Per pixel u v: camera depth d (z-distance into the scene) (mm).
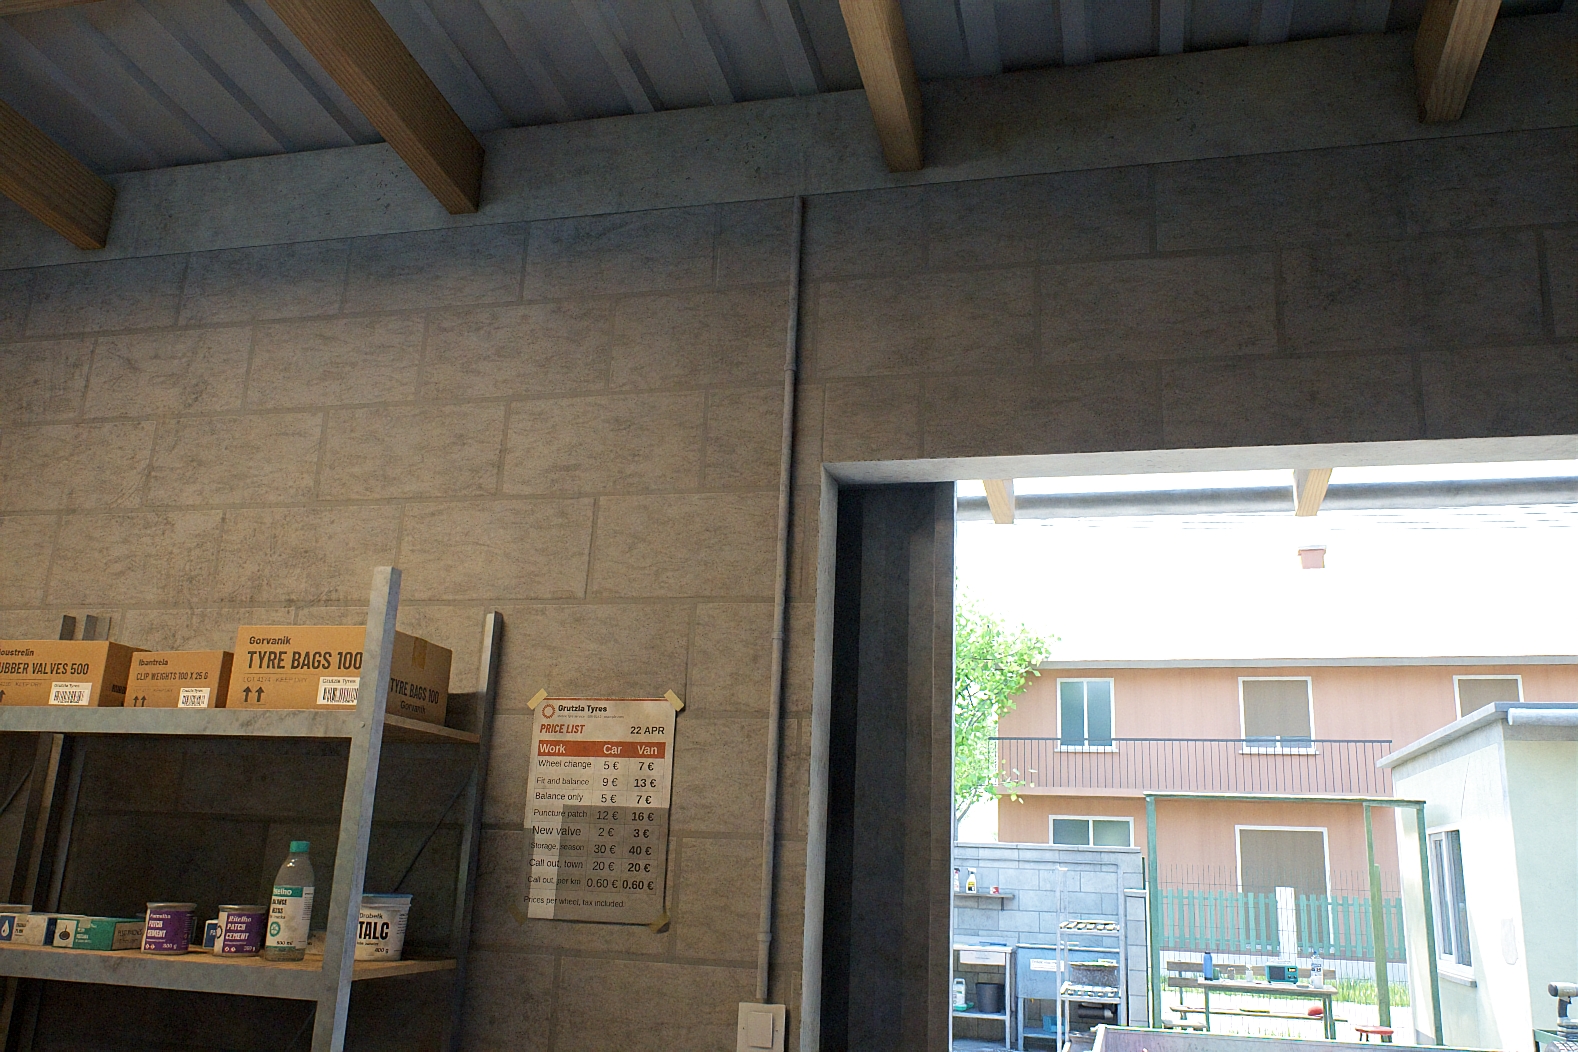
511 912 2449
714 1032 2302
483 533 2691
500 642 2614
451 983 2440
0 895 2747
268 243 3046
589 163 2878
